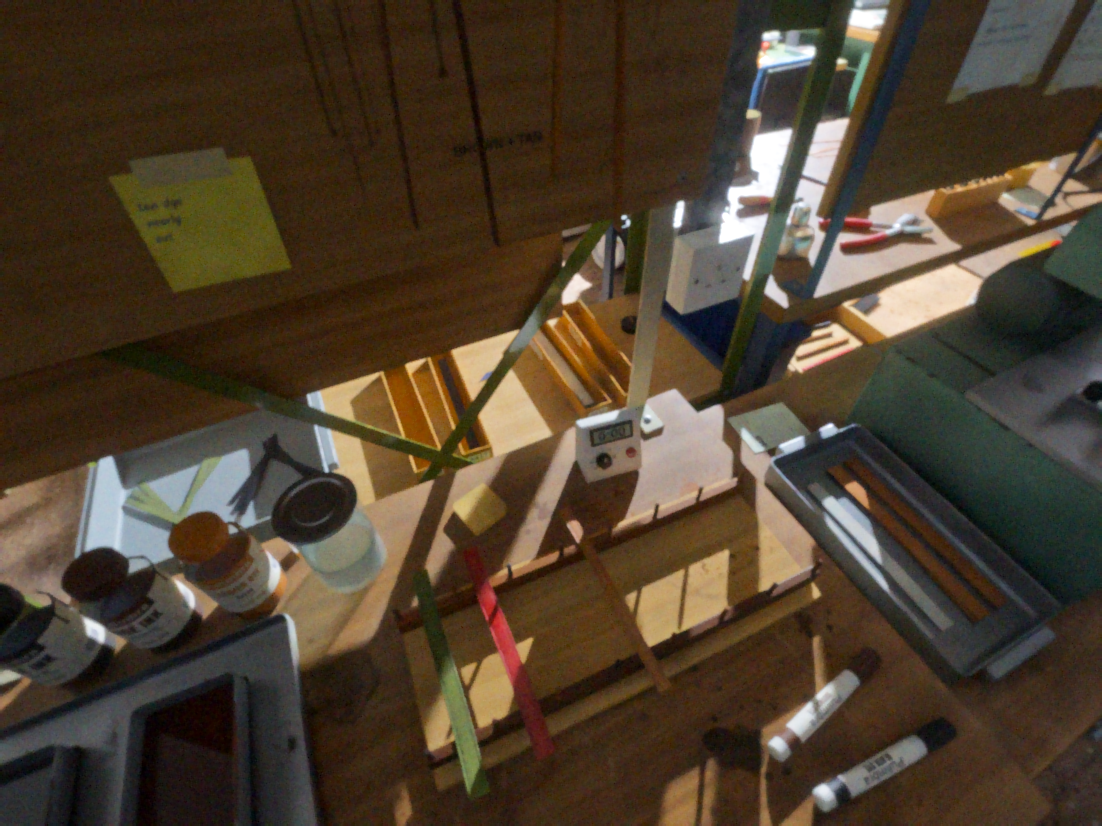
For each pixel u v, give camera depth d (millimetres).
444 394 916
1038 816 371
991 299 624
